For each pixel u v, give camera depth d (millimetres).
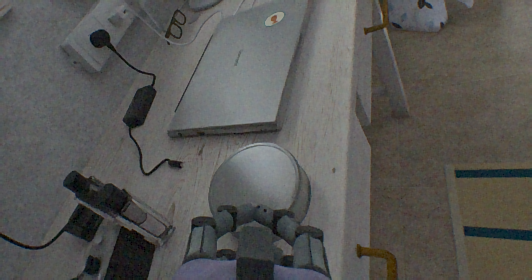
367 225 422
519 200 830
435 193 953
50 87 680
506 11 1190
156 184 531
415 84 1216
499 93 1025
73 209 627
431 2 1237
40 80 665
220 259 242
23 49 647
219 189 400
